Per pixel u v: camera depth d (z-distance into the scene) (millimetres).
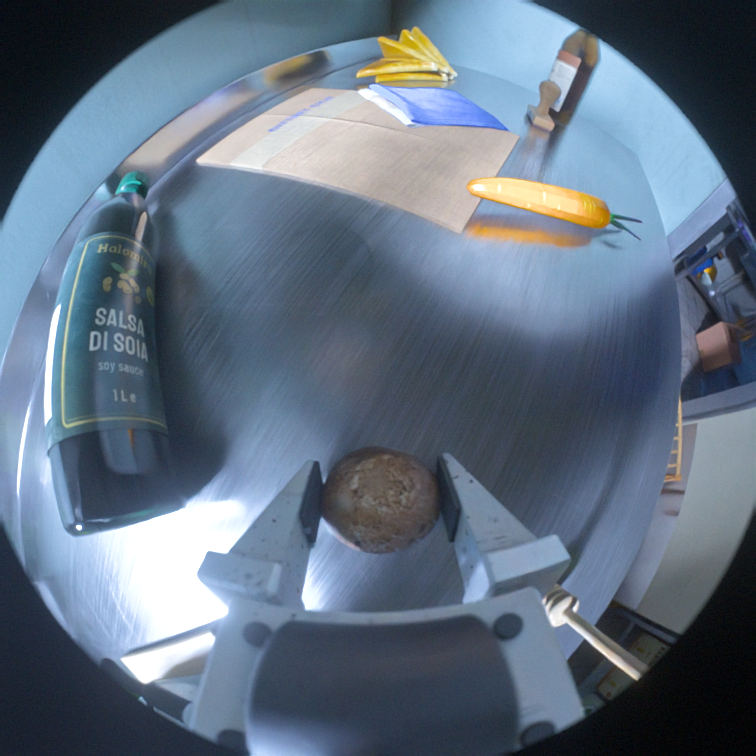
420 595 109
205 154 195
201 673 75
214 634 88
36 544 89
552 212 148
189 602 103
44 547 91
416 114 183
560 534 113
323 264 153
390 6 188
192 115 168
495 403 132
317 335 142
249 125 207
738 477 288
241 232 163
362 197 167
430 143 182
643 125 180
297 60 204
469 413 131
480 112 198
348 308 146
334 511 93
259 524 75
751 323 579
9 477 89
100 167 126
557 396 132
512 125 209
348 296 147
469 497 84
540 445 126
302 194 170
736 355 706
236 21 92
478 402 132
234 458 127
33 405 133
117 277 94
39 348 136
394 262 152
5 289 74
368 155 176
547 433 128
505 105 230
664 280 156
